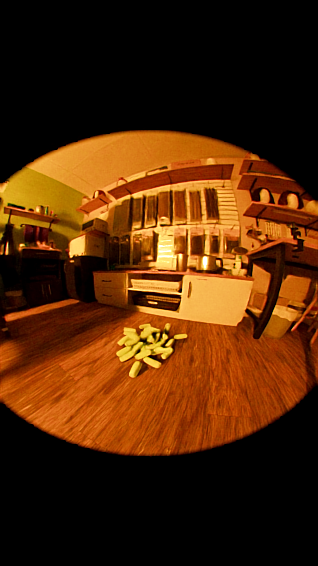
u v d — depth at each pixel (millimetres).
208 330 689
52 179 610
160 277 1178
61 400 151
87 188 1081
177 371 347
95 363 364
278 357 291
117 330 680
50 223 1022
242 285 606
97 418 125
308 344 274
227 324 748
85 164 533
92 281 1273
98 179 906
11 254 662
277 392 126
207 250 910
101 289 1157
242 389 199
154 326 765
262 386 180
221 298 691
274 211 404
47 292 1058
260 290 789
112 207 1202
